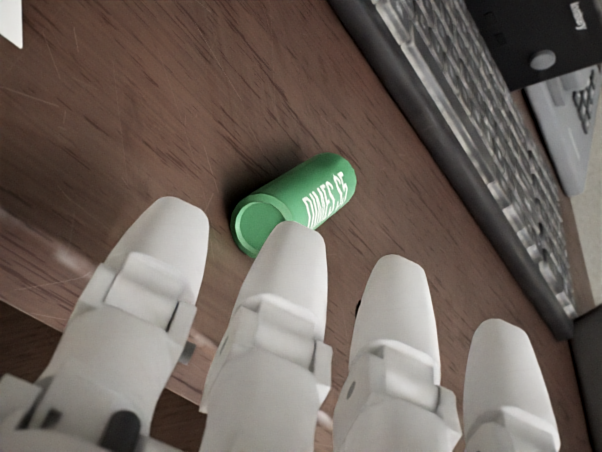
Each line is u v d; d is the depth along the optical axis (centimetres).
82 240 21.0
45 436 8.5
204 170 27.3
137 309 13.2
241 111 30.8
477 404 15.8
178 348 12.6
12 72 20.4
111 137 23.2
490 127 59.3
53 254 20.2
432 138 51.2
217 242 26.8
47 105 21.2
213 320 25.3
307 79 37.5
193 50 28.8
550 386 66.1
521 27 70.9
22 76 20.6
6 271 20.6
